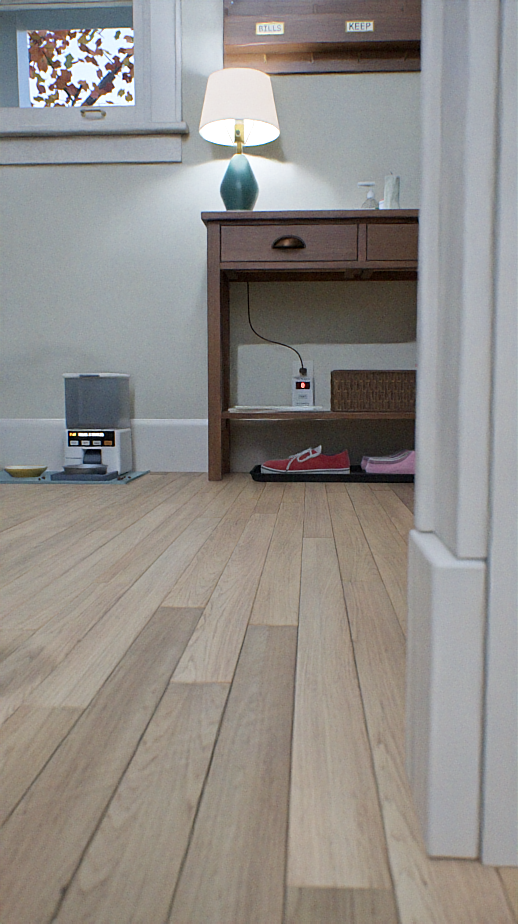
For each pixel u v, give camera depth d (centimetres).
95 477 237.0
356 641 84.8
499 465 42.2
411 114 261.3
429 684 44.2
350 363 269.4
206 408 273.5
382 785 53.4
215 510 181.8
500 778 43.6
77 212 270.1
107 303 272.2
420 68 258.5
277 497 205.2
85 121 269.4
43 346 274.7
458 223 43.2
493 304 42.3
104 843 46.6
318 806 50.7
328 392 270.7
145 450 274.5
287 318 269.3
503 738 43.4
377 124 262.1
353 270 246.2
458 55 43.3
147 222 269.1
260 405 272.4
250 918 39.8
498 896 41.5
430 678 44.0
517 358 41.6
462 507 43.1
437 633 43.6
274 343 270.3
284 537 147.2
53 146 267.0
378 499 201.5
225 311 263.4
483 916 39.9
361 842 46.6
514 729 43.4
